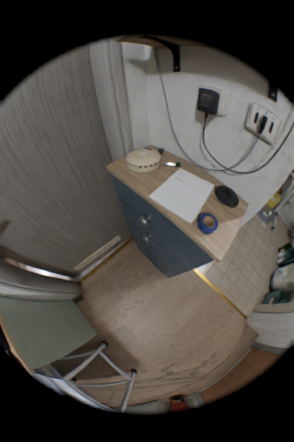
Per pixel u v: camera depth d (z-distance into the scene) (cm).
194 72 8.5
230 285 87.4
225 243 20.1
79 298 88.3
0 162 11.7
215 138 21.9
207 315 76.8
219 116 16.1
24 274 37.9
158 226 33.6
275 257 89.7
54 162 30.1
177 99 19.4
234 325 64.4
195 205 24.4
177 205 24.7
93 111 25.1
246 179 22.3
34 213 35.7
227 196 24.4
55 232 51.3
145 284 96.6
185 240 26.0
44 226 43.7
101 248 95.2
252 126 11.1
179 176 29.2
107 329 75.2
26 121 11.1
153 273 101.0
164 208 24.7
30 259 45.9
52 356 16.9
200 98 13.0
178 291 91.6
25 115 9.1
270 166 14.0
